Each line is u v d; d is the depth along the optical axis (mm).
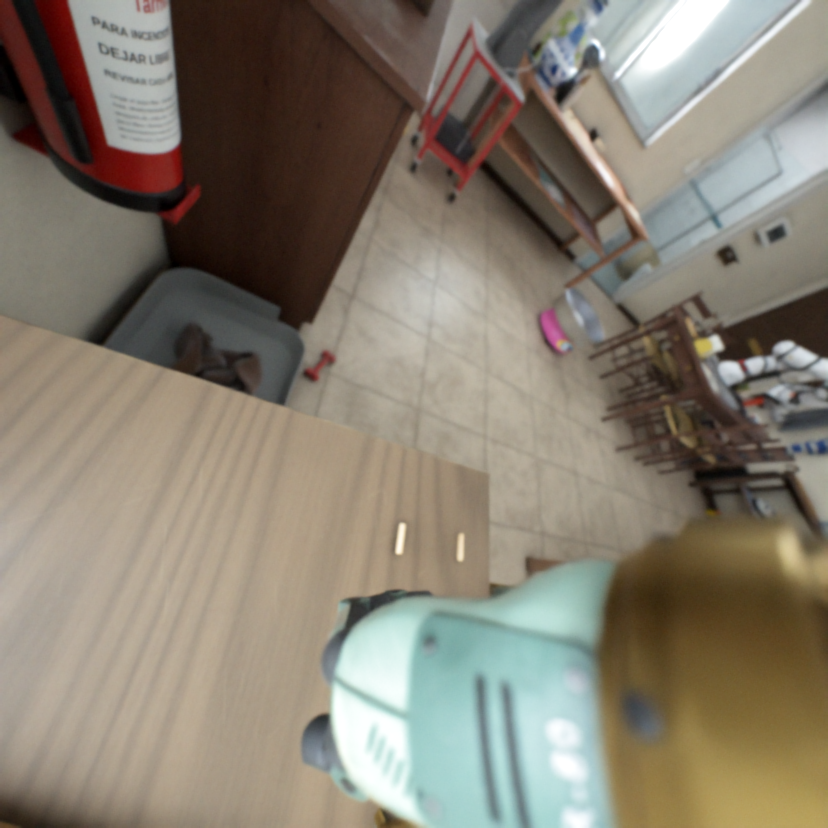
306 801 201
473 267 2108
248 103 537
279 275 883
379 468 317
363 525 287
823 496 2916
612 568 61
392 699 63
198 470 226
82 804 153
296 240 773
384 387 1291
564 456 1984
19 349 193
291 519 252
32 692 155
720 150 2536
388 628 75
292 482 262
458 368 1633
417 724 58
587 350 2895
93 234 574
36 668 158
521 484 1621
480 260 2205
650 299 3961
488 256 2306
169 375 235
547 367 2270
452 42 2060
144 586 191
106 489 195
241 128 571
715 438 2098
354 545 275
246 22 452
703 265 3464
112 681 171
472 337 1812
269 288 934
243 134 579
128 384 219
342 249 785
